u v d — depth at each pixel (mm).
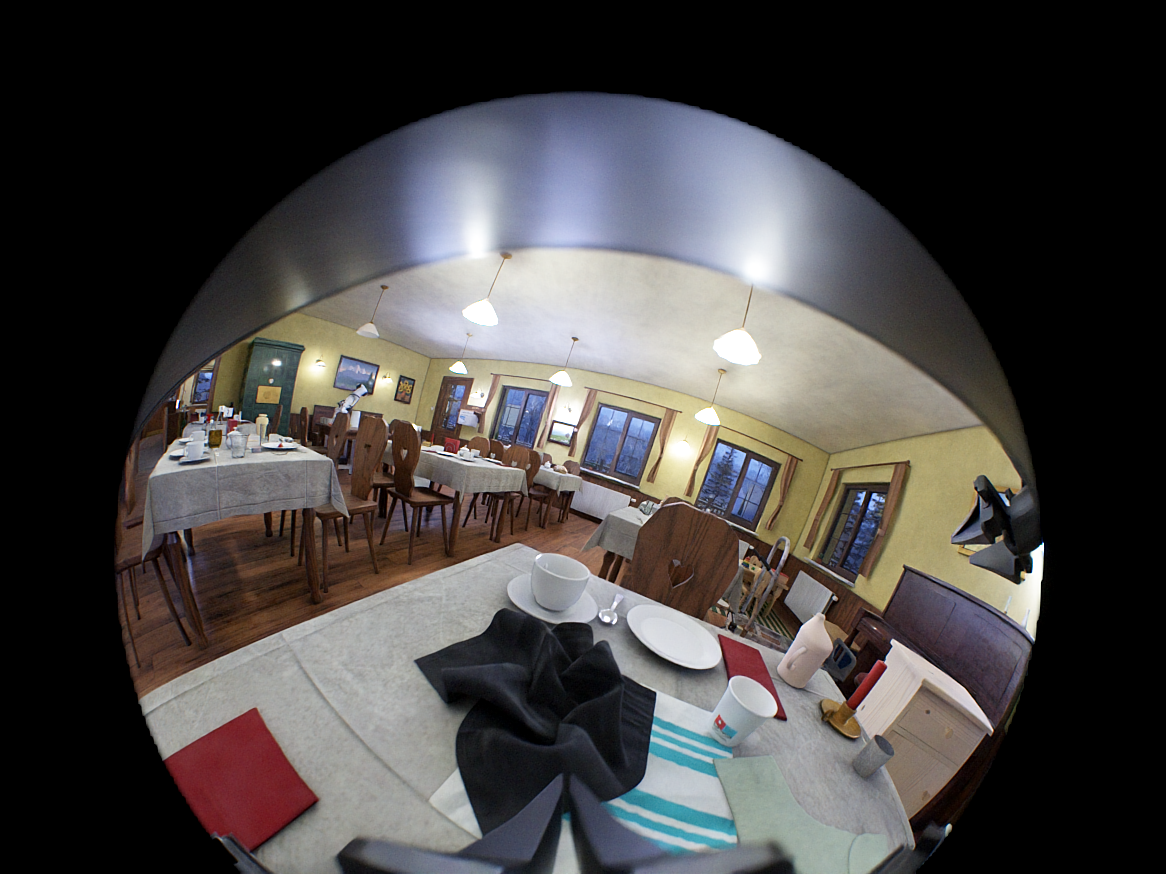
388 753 147
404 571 1657
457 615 331
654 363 3294
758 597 2721
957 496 936
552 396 4710
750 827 145
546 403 4916
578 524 4485
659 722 260
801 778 198
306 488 813
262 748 88
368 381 4352
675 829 148
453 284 2105
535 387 4853
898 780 313
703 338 2207
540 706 237
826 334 1237
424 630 284
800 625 3010
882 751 175
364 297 2240
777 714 294
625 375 4161
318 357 3101
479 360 5097
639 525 1471
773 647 1652
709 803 172
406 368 5041
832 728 282
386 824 101
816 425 2795
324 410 3726
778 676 401
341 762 122
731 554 754
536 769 155
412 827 107
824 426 2682
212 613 613
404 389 5287
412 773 142
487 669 213
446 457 1865
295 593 1042
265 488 640
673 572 1091
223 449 574
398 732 166
